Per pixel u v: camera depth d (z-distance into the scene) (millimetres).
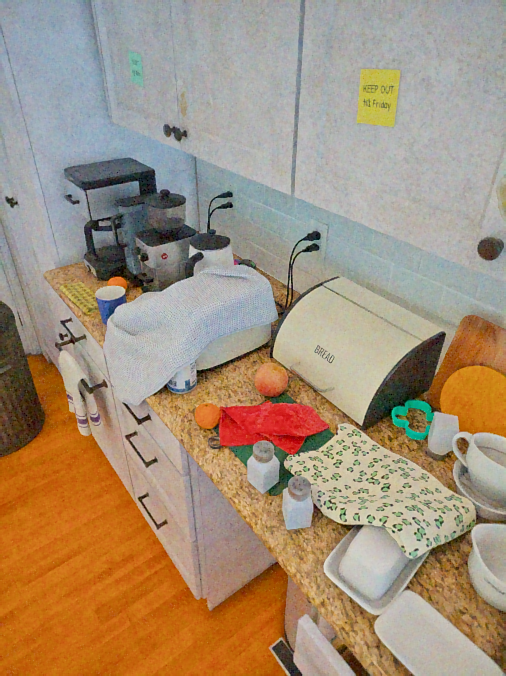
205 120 1128
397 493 854
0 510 1929
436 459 988
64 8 1364
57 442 2229
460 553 822
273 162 972
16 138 1533
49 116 1466
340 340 1110
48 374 2637
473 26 593
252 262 1597
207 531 1367
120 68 1385
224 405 1120
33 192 1573
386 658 689
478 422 1010
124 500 1971
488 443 897
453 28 612
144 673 1465
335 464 966
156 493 1488
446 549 828
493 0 566
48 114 1462
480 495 904
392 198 771
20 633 1556
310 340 1159
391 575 749
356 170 815
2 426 2083
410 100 693
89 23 1417
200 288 1186
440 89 652
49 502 1961
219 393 1155
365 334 1090
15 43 1333
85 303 1466
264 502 902
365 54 726
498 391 979
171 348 1106
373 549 754
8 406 2061
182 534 1398
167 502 1411
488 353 1004
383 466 931
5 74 1354
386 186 777
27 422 2191
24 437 2195
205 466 979
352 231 1289
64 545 1806
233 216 1736
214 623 1583
